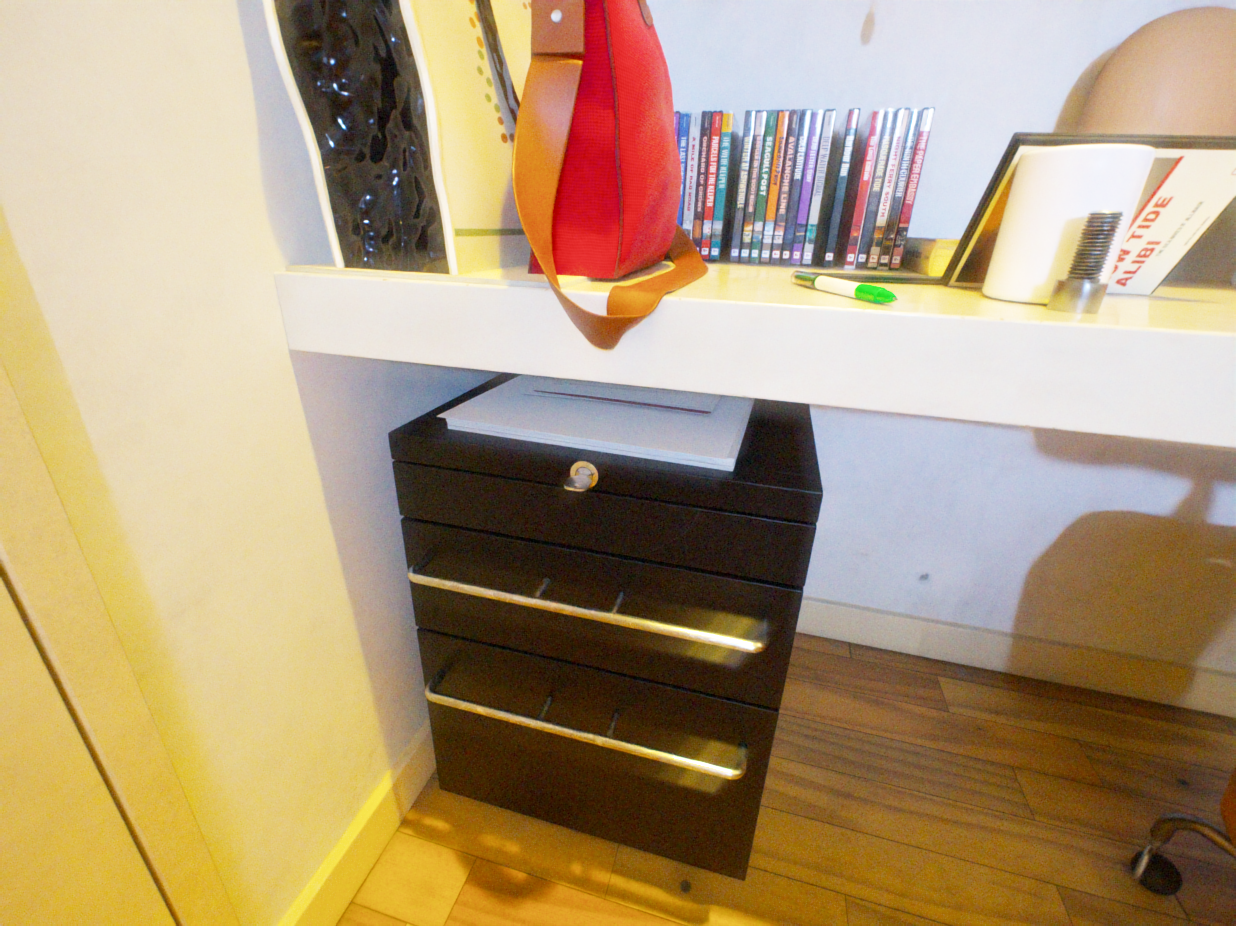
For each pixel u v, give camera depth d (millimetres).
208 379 435
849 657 1111
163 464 410
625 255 475
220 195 424
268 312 479
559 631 594
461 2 441
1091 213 369
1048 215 399
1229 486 873
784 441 565
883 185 717
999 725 968
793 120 716
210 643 467
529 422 555
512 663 632
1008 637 1051
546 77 415
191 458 430
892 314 363
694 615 539
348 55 418
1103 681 1034
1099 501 931
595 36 407
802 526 474
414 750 788
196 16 391
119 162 357
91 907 390
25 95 310
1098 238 368
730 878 727
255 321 468
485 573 591
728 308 388
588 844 761
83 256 346
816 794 839
